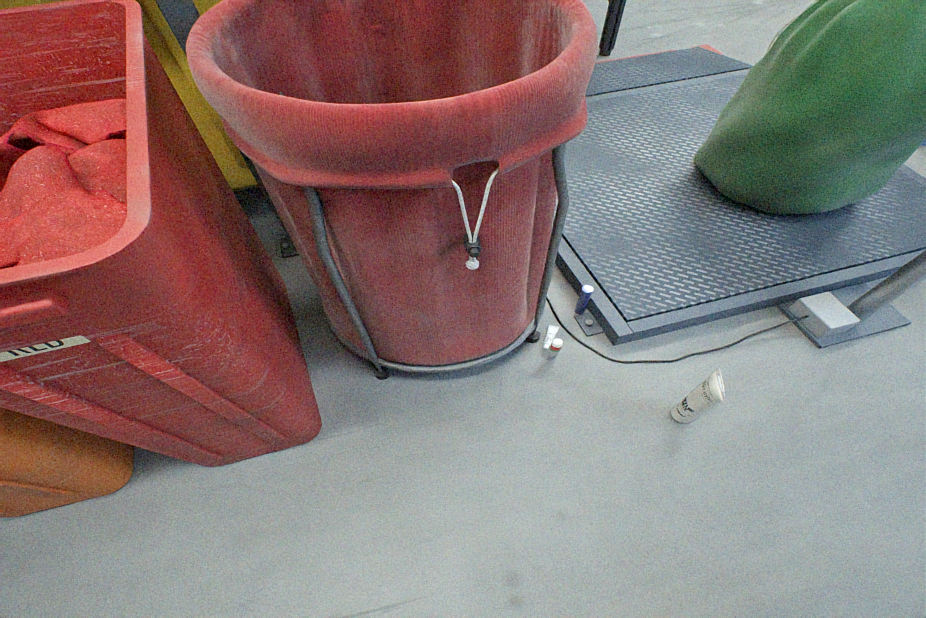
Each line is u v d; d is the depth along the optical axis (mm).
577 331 1014
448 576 744
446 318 750
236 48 565
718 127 1072
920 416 887
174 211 473
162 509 811
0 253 464
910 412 892
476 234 572
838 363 957
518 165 506
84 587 743
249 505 813
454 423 896
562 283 1094
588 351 984
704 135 1338
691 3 1959
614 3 1555
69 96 685
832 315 957
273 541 778
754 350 979
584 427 886
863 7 785
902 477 822
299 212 601
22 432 631
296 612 718
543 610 715
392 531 785
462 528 786
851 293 1047
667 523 785
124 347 442
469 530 784
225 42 537
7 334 390
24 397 478
